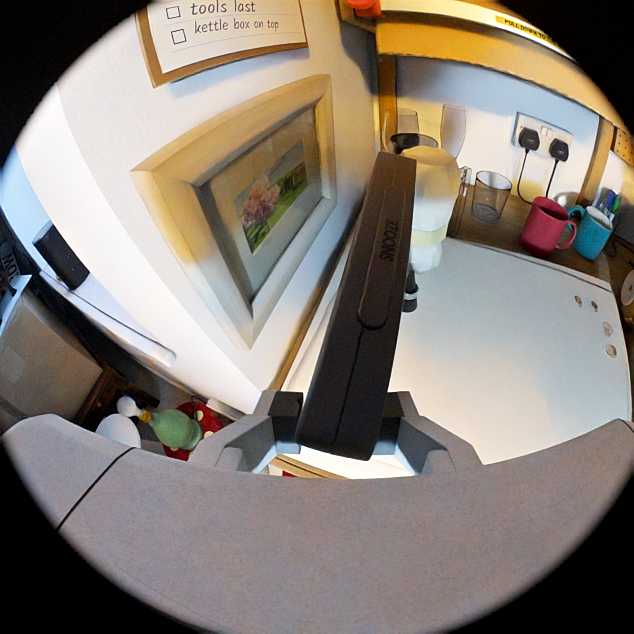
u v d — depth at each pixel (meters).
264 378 0.366
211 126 0.142
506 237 0.468
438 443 0.064
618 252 0.407
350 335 0.081
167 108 0.131
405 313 0.336
